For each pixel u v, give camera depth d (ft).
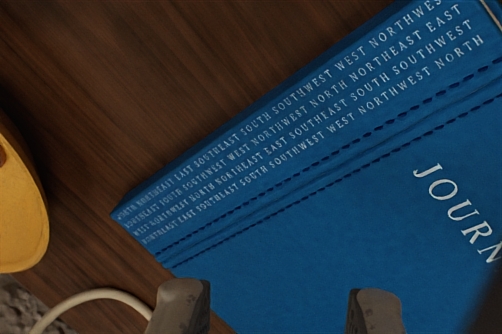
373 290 0.565
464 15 0.683
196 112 0.981
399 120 0.793
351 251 0.975
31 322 1.578
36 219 1.197
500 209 0.831
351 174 0.880
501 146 0.770
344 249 0.977
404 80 0.757
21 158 1.035
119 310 1.440
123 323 1.471
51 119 1.103
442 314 0.997
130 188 1.151
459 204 0.848
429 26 0.704
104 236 1.274
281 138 0.878
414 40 0.720
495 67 0.707
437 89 0.750
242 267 1.090
